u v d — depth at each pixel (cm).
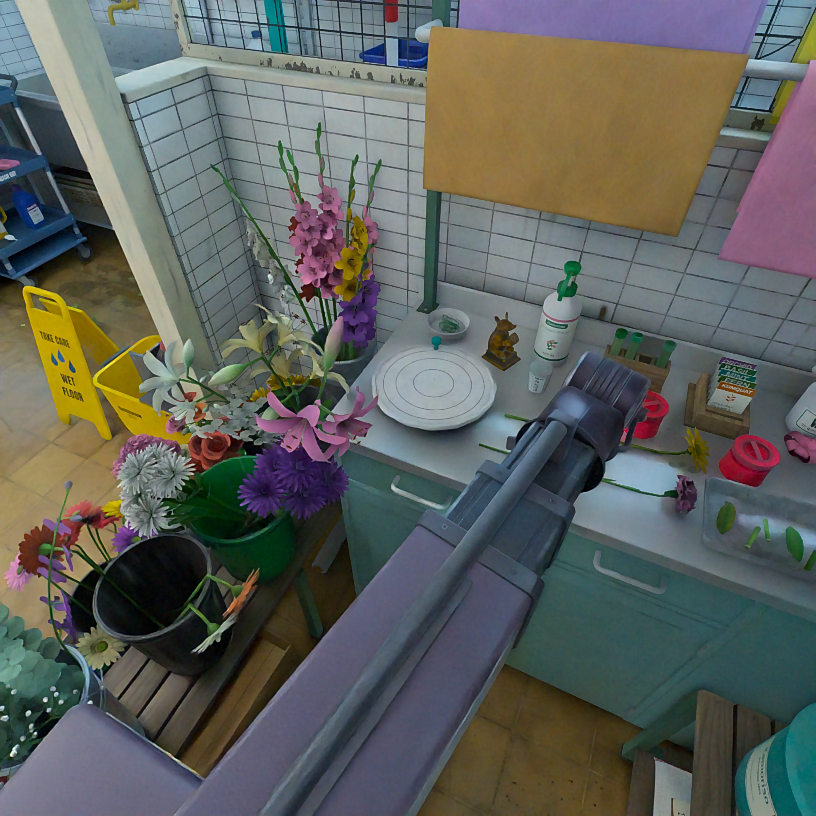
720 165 87.3
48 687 69.0
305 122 114.4
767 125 84.2
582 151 79.3
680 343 107.0
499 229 111.7
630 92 72.2
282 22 112.2
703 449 91.7
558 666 127.2
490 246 115.3
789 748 75.3
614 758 134.1
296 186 118.8
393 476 102.3
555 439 38.4
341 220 127.7
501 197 89.2
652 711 122.2
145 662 110.0
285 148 120.9
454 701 28.7
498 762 133.5
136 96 102.5
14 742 71.2
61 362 194.7
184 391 153.5
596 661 117.0
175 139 114.1
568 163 81.2
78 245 298.7
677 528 83.4
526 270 115.4
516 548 36.1
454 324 119.2
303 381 151.0
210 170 125.8
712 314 104.4
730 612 86.0
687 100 70.1
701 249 97.3
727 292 100.4
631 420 49.7
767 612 82.0
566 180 82.9
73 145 267.5
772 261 78.7
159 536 100.4
